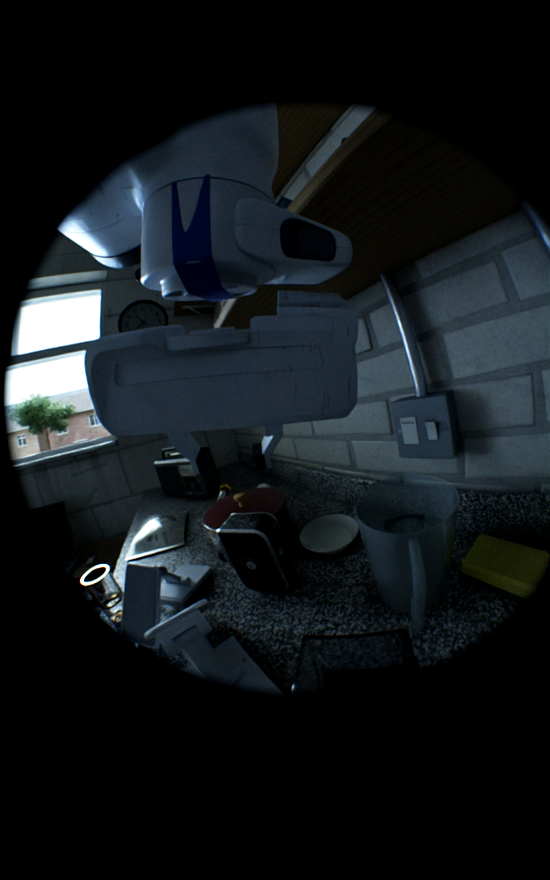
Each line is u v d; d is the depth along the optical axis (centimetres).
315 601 18.4
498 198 10.2
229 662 9.6
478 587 12.7
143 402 11.2
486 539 16.3
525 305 14.6
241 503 35.8
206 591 21.2
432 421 23.0
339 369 13.6
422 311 25.2
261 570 20.6
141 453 75.7
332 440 46.4
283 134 23.6
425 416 24.2
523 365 16.3
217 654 9.2
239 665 9.0
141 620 11.8
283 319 11.7
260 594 20.6
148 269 7.4
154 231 6.5
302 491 54.0
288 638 13.5
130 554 28.2
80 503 53.2
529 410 16.3
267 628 15.0
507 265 14.7
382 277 26.0
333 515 35.4
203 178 5.7
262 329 11.6
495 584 11.3
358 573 21.7
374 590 18.1
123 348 9.0
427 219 14.7
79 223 5.7
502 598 10.1
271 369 12.8
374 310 31.6
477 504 20.2
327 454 48.5
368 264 23.5
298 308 12.9
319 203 12.4
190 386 11.7
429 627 11.0
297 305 12.9
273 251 8.7
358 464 41.3
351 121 19.7
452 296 21.3
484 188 9.5
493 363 19.2
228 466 98.2
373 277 27.3
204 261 7.5
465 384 22.8
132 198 6.4
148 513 50.6
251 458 84.9
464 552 18.2
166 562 27.7
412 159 8.1
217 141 5.2
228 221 7.2
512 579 10.1
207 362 11.7
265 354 12.4
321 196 11.7
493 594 11.0
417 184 10.4
